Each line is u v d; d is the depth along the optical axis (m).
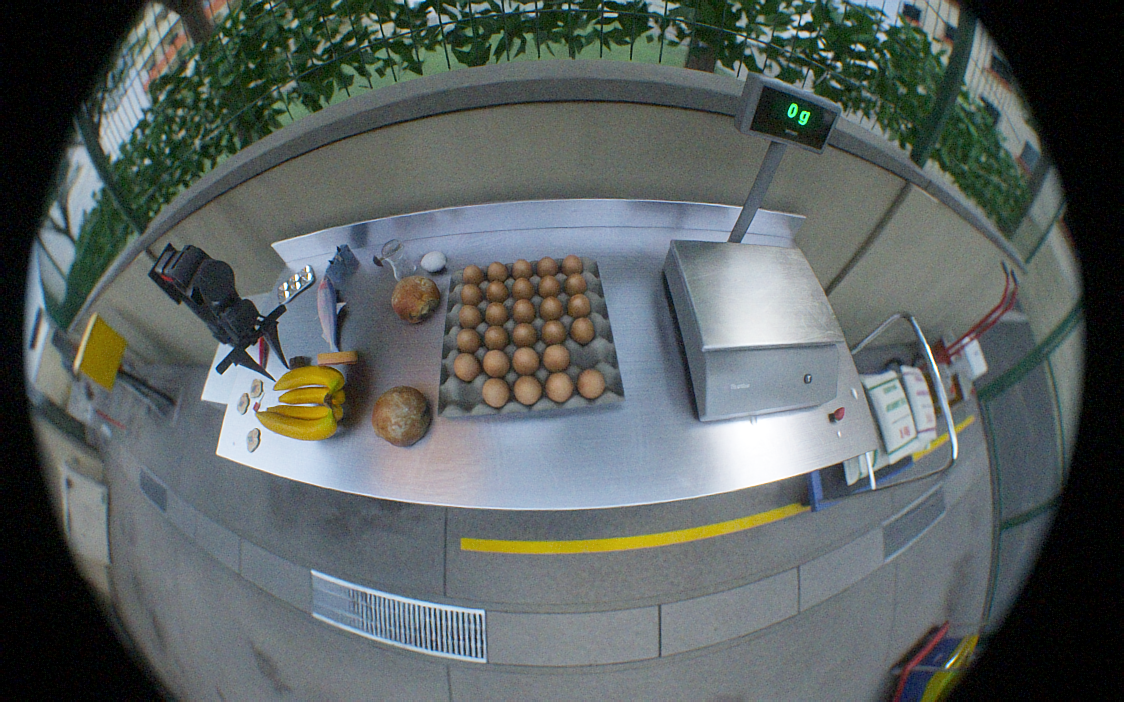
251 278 0.817
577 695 0.734
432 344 0.564
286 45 0.559
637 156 0.587
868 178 0.513
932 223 0.550
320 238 0.670
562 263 0.594
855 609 0.705
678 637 0.847
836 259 0.806
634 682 0.752
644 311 0.585
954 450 0.339
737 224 0.527
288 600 0.850
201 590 0.689
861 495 0.693
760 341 0.427
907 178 0.450
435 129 0.516
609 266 0.644
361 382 0.528
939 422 1.097
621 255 0.659
